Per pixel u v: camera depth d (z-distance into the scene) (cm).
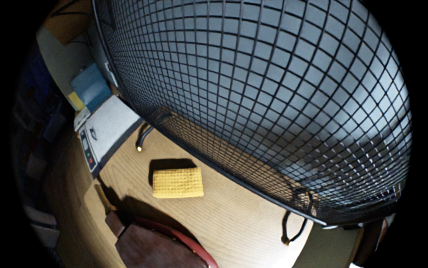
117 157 25.1
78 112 50.7
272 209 19.5
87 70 33.3
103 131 36.7
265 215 19.0
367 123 5.0
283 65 10.1
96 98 47.7
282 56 9.4
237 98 18.2
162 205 20.1
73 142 109.8
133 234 12.5
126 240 11.4
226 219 19.0
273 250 13.9
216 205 20.6
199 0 8.0
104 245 45.9
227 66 14.7
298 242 13.6
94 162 28.9
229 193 22.0
